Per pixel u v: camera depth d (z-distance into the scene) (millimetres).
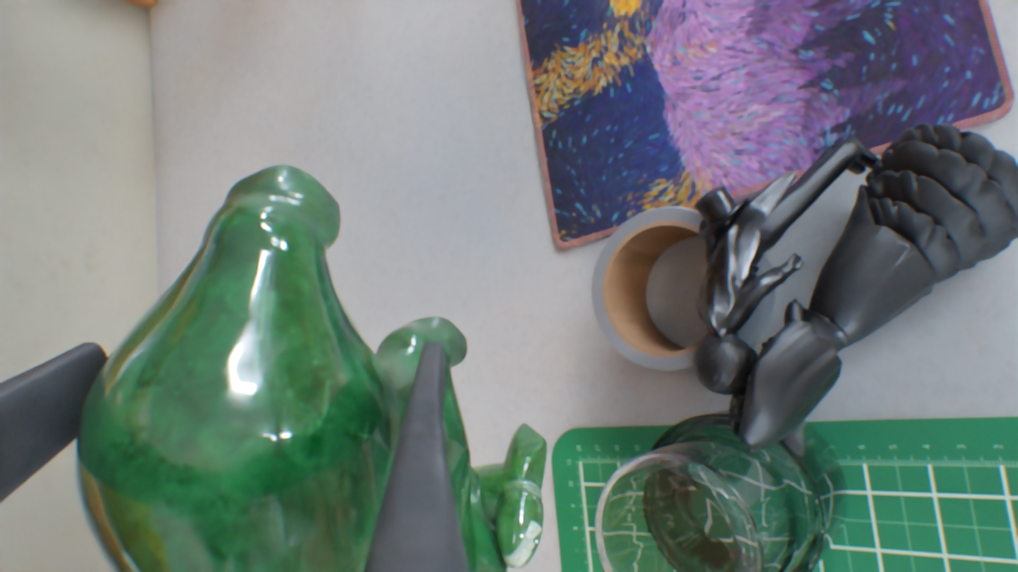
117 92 701
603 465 388
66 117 658
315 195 106
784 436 263
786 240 337
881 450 307
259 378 90
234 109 635
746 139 348
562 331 412
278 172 104
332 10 557
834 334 268
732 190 351
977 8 294
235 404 88
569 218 409
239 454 87
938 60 301
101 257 665
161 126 714
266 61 608
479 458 444
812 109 330
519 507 139
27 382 92
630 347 332
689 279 366
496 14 454
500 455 435
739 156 350
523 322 429
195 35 682
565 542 401
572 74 413
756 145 345
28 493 591
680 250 370
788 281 336
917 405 302
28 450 91
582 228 403
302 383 94
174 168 695
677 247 371
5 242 603
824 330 268
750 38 350
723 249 286
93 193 668
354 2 541
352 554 97
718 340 269
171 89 706
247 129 621
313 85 567
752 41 349
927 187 257
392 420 110
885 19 314
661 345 350
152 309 98
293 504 90
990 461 284
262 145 606
